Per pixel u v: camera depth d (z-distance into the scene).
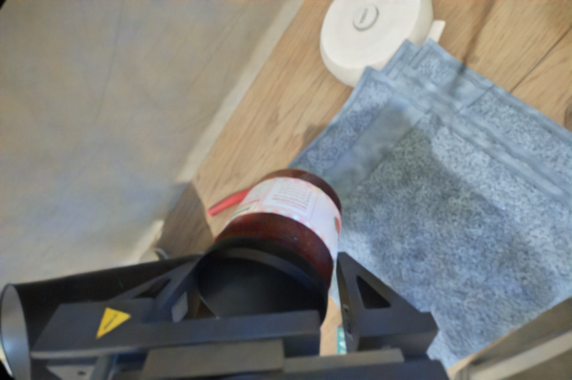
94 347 0.078
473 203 0.208
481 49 0.226
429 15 0.228
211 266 0.116
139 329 0.082
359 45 0.247
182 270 0.127
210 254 0.115
